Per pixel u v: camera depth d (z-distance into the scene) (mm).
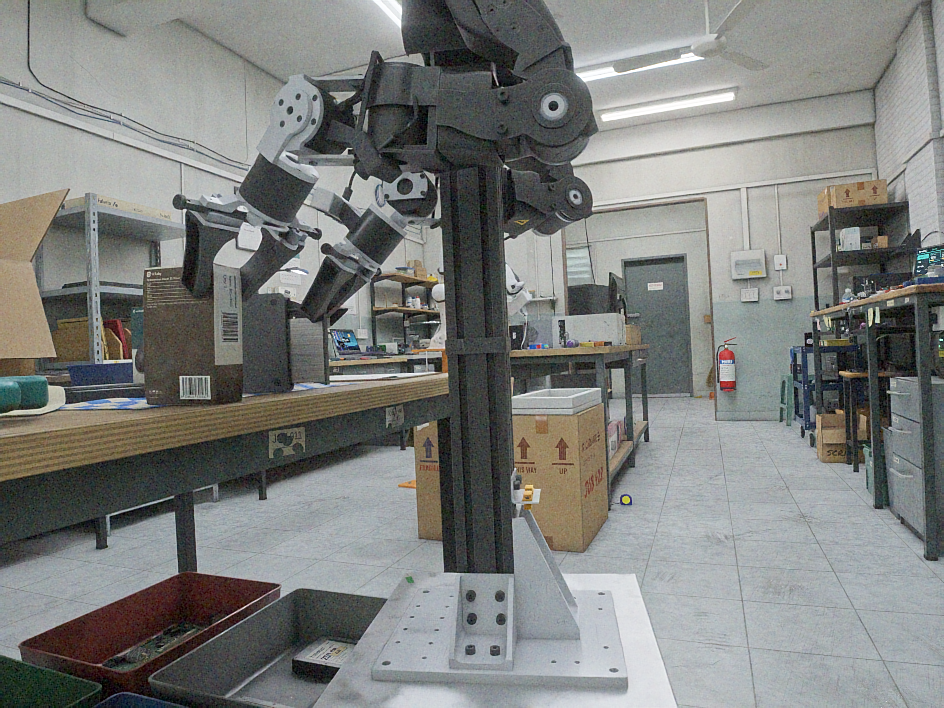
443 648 601
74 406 611
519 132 468
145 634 1234
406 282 6316
